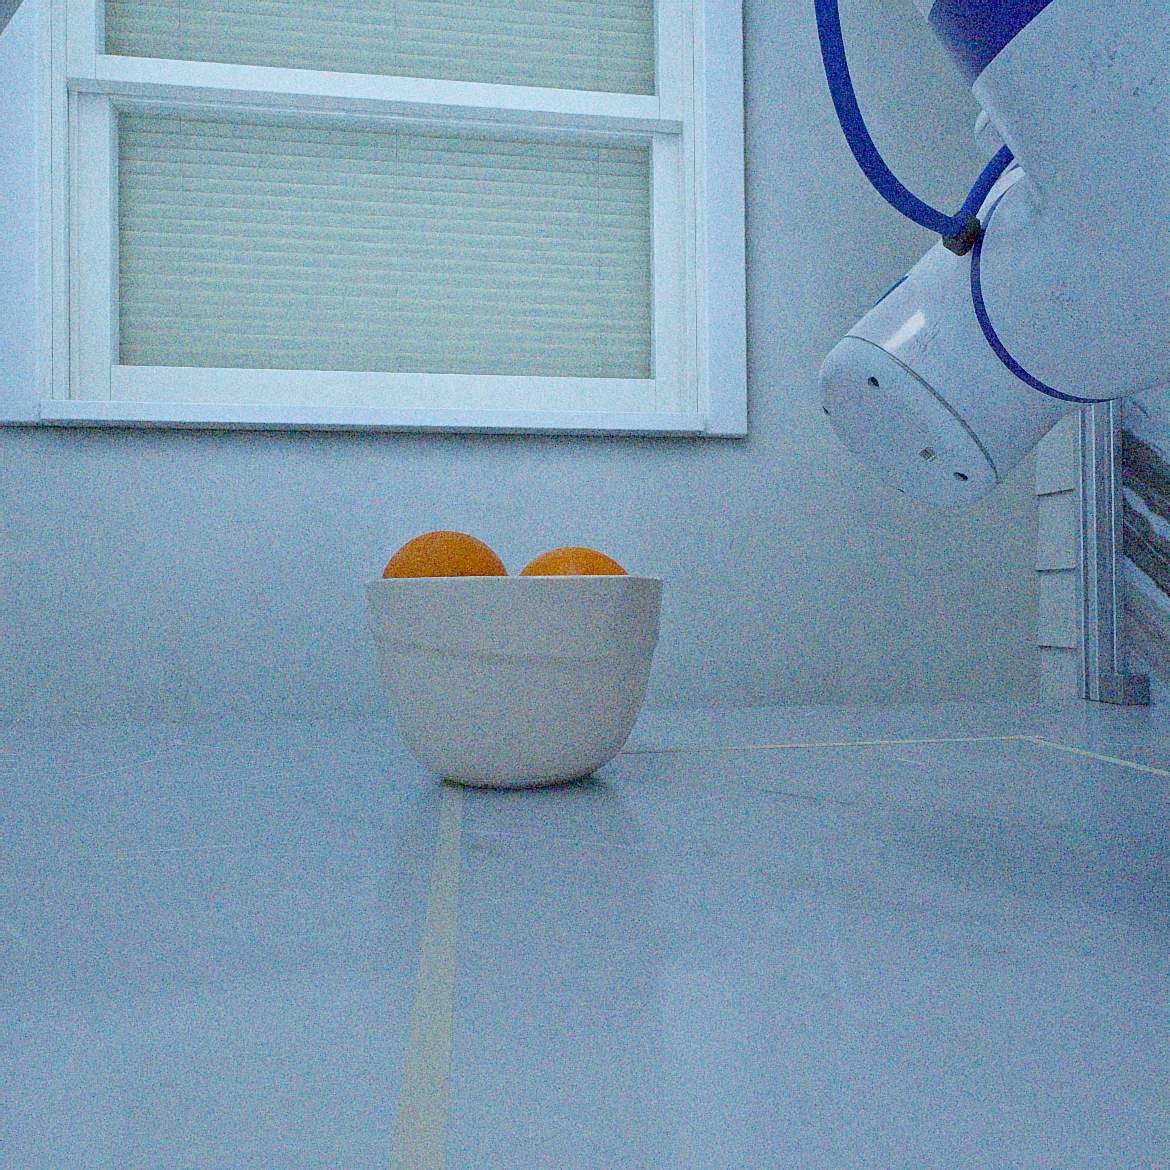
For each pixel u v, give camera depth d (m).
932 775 0.669
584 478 1.250
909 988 0.311
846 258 1.313
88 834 0.526
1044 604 1.341
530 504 1.238
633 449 1.261
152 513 1.164
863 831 0.515
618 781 0.660
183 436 1.171
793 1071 0.258
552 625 0.584
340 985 0.318
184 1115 0.239
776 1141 0.225
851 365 0.396
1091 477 1.109
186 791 0.641
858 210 1.316
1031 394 0.369
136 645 1.159
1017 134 0.290
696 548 1.273
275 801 0.606
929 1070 0.257
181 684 1.167
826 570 1.302
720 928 0.368
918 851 0.474
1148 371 0.318
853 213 1.315
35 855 0.484
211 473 1.176
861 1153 0.220
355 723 0.976
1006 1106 0.239
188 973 0.329
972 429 0.373
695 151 1.268
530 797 0.610
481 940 0.358
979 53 0.281
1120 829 0.514
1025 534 1.351
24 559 1.140
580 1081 0.254
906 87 1.330
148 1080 0.256
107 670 1.154
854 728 0.904
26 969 0.335
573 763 0.622
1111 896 0.402
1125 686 1.063
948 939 0.354
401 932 0.367
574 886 0.423
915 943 0.350
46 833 0.529
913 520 1.324
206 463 1.175
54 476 1.147
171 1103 0.245
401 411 1.167
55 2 1.143
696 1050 0.270
